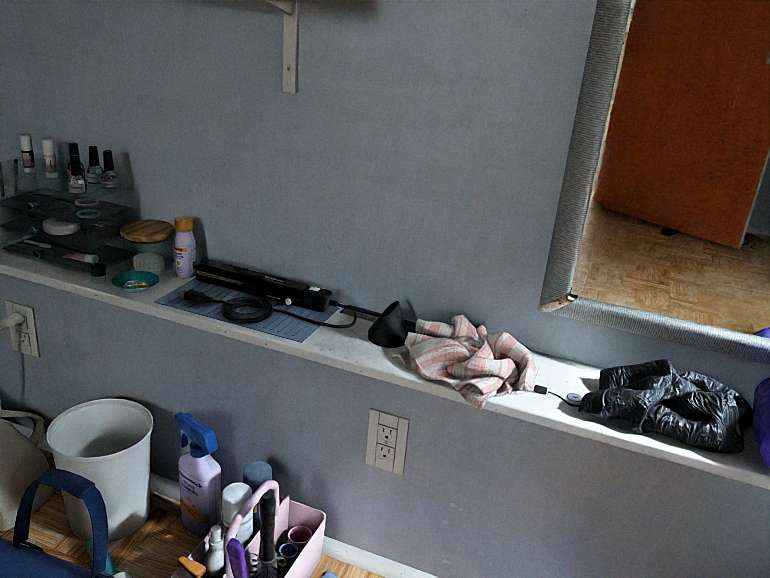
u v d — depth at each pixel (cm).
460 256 119.0
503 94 106.6
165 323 126.8
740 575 102.6
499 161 110.6
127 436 136.3
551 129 105.9
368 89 114.2
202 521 128.9
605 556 110.1
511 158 109.7
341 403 118.5
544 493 110.0
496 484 112.8
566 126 104.9
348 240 126.0
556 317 116.6
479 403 104.2
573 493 108.0
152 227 134.5
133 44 127.6
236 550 100.1
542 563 115.1
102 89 133.8
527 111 106.2
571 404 104.8
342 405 118.5
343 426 120.1
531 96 105.2
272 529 109.7
